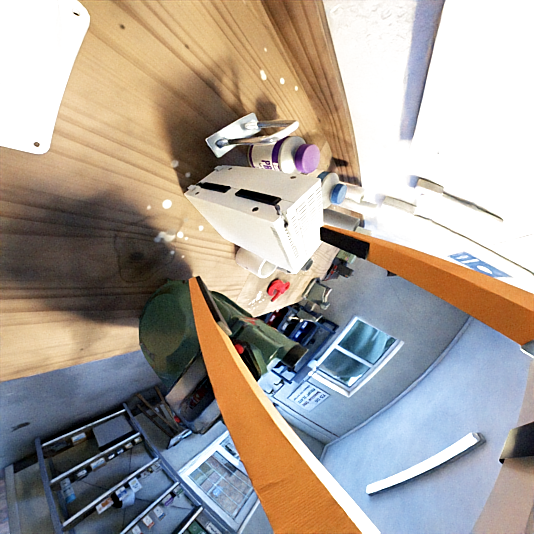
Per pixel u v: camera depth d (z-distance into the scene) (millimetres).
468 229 397
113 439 880
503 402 523
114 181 121
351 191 413
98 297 161
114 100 75
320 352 2168
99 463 637
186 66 89
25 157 53
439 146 188
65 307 127
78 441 707
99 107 71
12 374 81
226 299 262
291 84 180
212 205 172
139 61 64
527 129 78
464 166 191
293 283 728
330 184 296
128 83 72
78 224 112
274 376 2456
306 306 983
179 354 167
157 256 211
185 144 153
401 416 1305
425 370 1539
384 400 1706
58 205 89
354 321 2137
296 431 2137
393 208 515
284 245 163
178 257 241
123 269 177
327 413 2025
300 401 2219
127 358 1157
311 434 2087
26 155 53
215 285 346
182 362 168
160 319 187
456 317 1450
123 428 1038
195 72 99
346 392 2024
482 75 64
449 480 415
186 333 172
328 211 461
